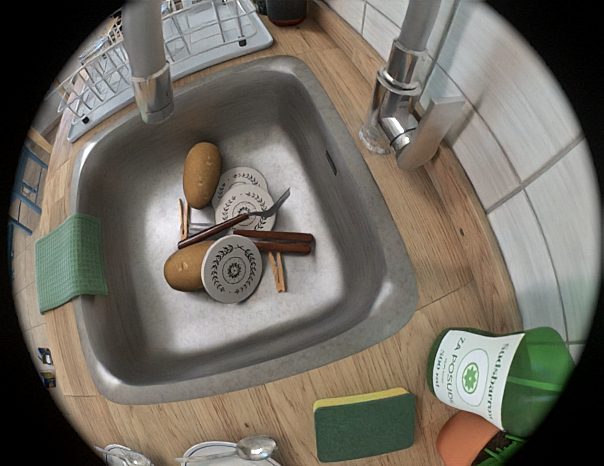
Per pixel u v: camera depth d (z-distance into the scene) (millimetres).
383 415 201
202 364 304
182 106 363
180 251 370
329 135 315
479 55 148
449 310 256
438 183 282
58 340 243
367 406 205
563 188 122
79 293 256
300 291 411
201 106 381
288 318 398
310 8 378
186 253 363
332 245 419
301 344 262
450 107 170
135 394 230
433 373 219
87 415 215
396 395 211
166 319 399
